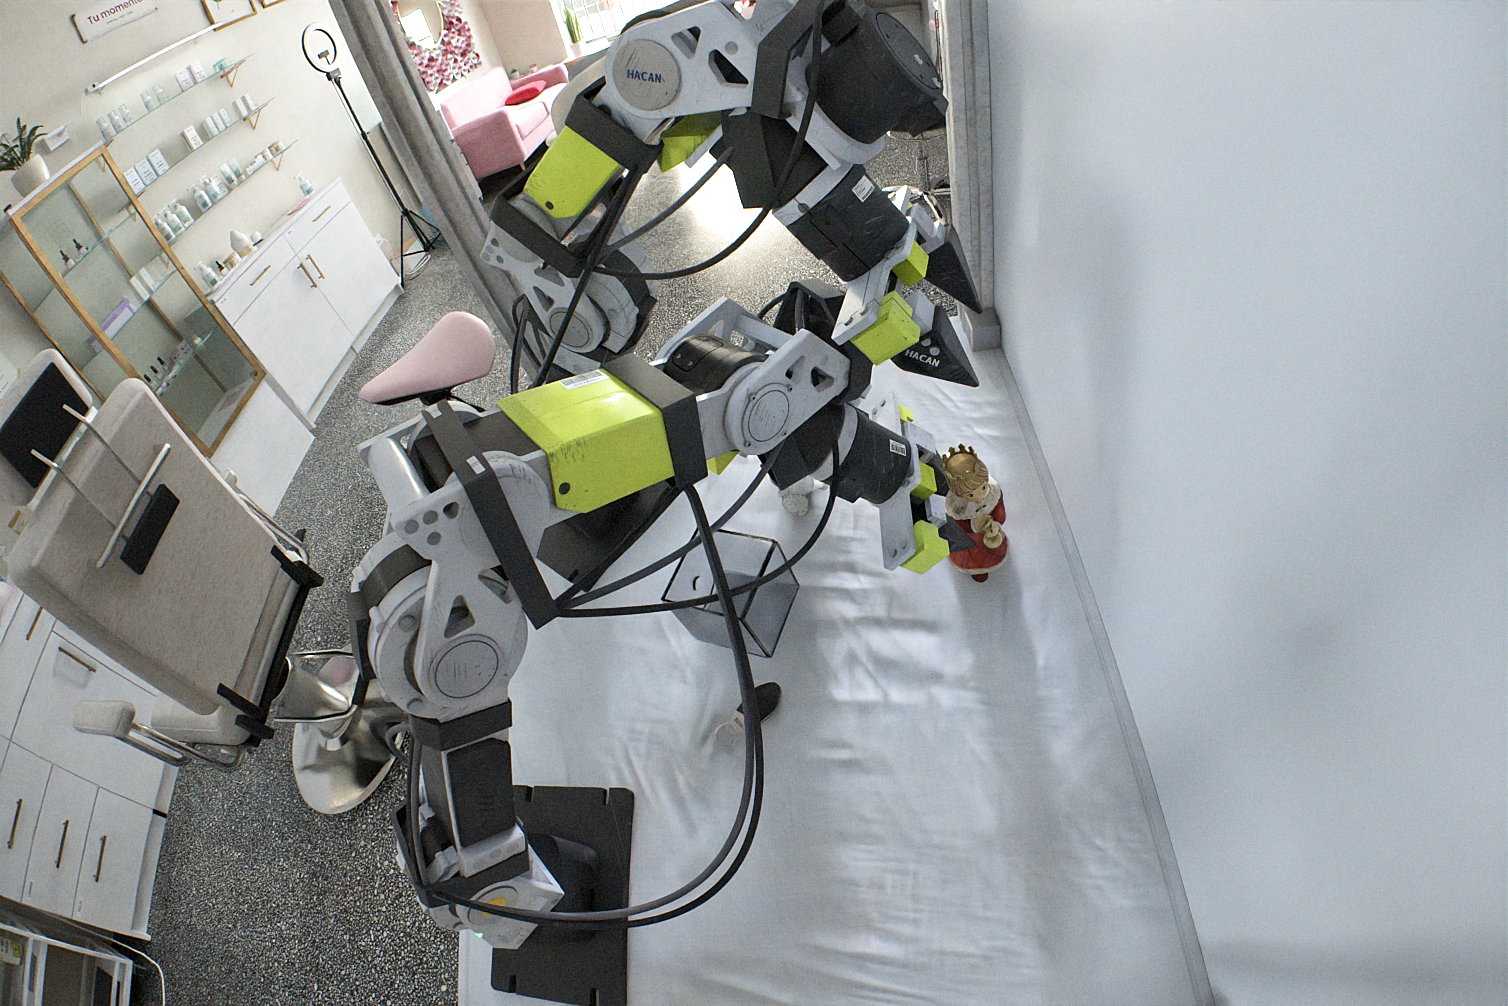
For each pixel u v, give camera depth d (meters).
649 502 0.628
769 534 0.602
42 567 0.358
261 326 1.845
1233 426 0.255
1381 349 0.155
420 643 0.205
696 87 0.243
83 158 0.747
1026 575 0.551
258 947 0.867
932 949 0.373
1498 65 0.084
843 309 0.326
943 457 0.466
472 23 3.641
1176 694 0.368
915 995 0.354
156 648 0.589
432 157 0.449
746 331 0.365
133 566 0.547
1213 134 0.212
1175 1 0.202
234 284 1.662
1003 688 0.490
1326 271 0.172
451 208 0.496
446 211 0.503
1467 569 0.133
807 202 0.303
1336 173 0.153
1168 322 0.298
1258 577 0.253
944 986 0.356
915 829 0.427
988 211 0.633
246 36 1.546
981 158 0.582
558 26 4.100
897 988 0.357
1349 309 0.165
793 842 0.426
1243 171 0.201
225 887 0.949
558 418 0.253
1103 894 0.385
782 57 0.227
